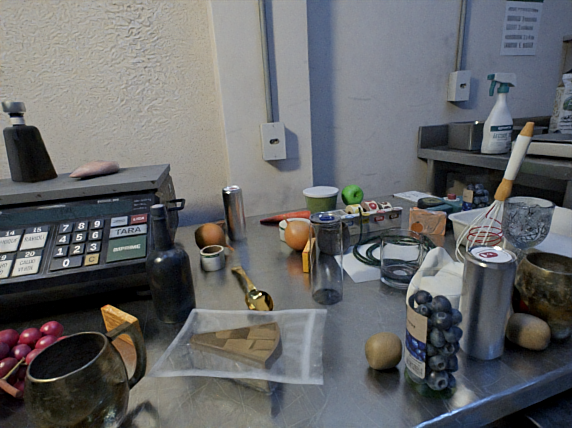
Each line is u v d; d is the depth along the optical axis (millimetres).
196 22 979
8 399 404
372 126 1260
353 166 1281
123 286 594
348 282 629
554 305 420
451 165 1361
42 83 901
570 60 1454
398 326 494
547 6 1368
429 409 356
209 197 1134
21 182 740
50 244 567
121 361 349
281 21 961
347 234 739
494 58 1354
